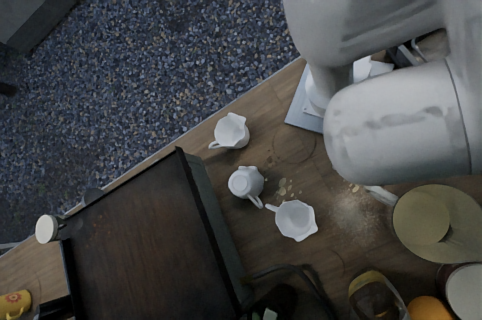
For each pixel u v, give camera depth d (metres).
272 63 1.540
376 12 0.143
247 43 1.635
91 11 2.334
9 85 2.589
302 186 0.646
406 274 0.537
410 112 0.144
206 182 0.702
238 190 0.627
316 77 0.483
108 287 0.688
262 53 1.585
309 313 0.599
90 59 2.243
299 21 0.168
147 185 0.684
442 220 0.483
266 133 0.704
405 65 0.551
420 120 0.142
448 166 0.148
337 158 0.173
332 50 0.168
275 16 1.592
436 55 0.542
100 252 0.716
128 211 0.697
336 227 0.602
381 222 0.568
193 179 0.632
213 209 0.663
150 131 1.852
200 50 1.781
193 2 1.858
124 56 2.076
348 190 0.603
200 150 0.780
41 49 2.567
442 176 0.156
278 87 0.709
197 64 1.777
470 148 0.137
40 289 0.974
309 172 0.644
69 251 0.753
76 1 2.441
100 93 2.120
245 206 0.698
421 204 0.500
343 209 0.601
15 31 2.388
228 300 0.552
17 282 1.035
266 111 0.713
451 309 0.466
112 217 0.717
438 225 0.485
